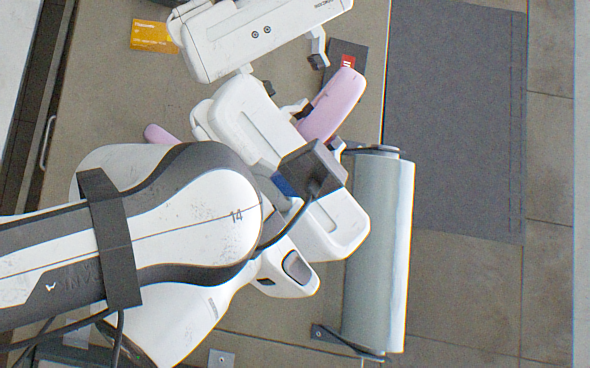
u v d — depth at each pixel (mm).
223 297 497
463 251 1833
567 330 1780
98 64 1042
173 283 485
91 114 1023
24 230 367
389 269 799
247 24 661
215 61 656
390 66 1958
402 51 1969
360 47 1028
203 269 402
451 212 1853
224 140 590
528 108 1929
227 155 431
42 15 2014
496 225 1843
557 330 1780
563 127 1915
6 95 1082
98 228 378
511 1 2011
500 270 1819
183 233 395
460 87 1941
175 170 411
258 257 523
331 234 578
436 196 1864
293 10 664
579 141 1904
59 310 367
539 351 1768
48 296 364
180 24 671
